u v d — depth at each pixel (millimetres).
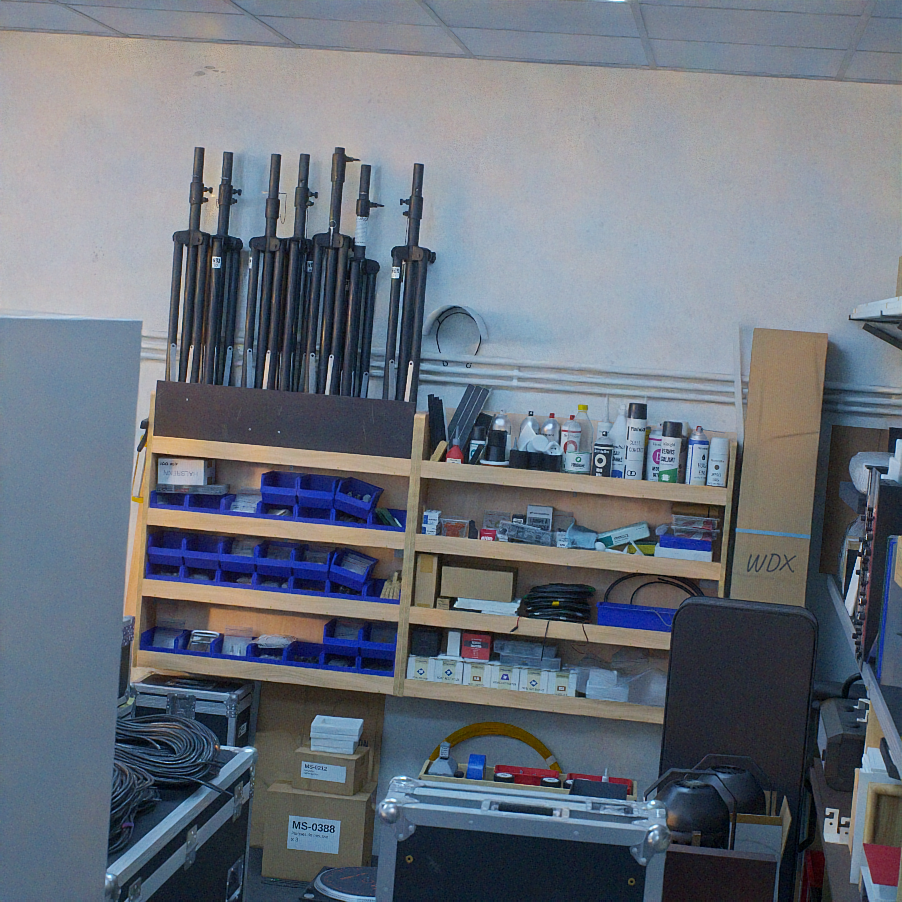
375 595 6495
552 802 3561
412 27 5769
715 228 6279
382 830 3455
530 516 6371
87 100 6564
